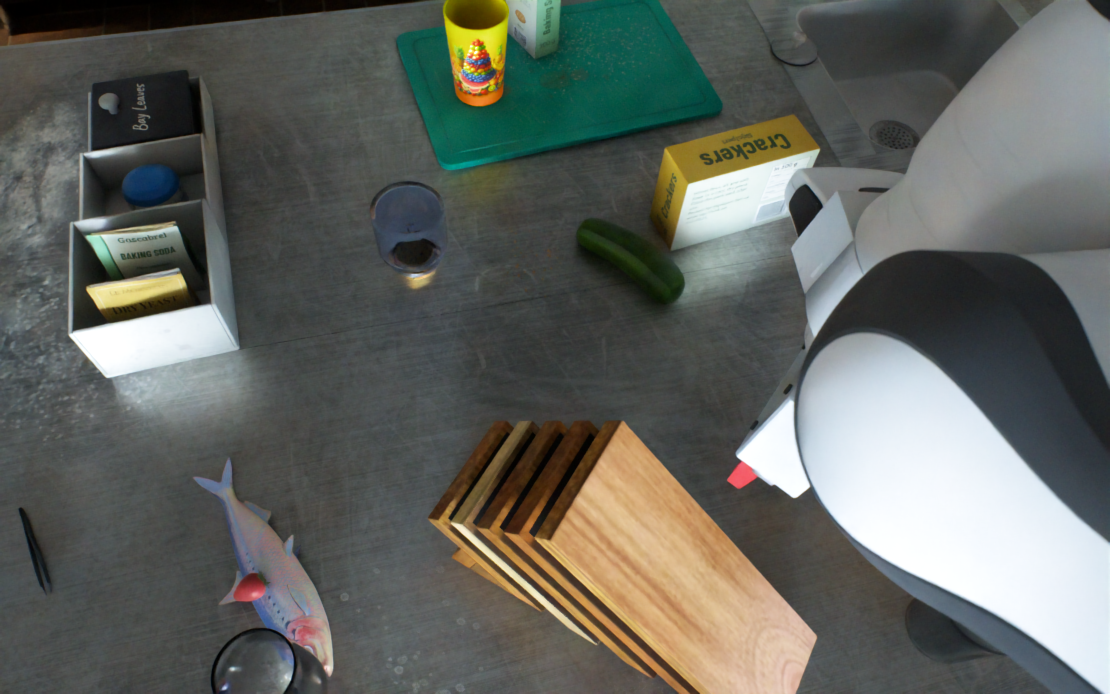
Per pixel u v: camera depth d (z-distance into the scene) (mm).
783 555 790
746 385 888
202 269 911
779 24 1223
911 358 206
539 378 878
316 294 919
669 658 638
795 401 250
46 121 1036
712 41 1196
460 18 1033
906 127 1343
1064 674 186
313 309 908
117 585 738
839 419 224
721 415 867
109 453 805
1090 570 175
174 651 712
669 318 929
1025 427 186
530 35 1113
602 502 598
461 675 715
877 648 748
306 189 1000
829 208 364
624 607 602
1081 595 177
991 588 196
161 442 814
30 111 1043
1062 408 182
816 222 375
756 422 433
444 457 823
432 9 1198
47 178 985
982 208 280
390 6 1196
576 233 960
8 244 931
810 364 241
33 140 1017
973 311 201
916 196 306
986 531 193
